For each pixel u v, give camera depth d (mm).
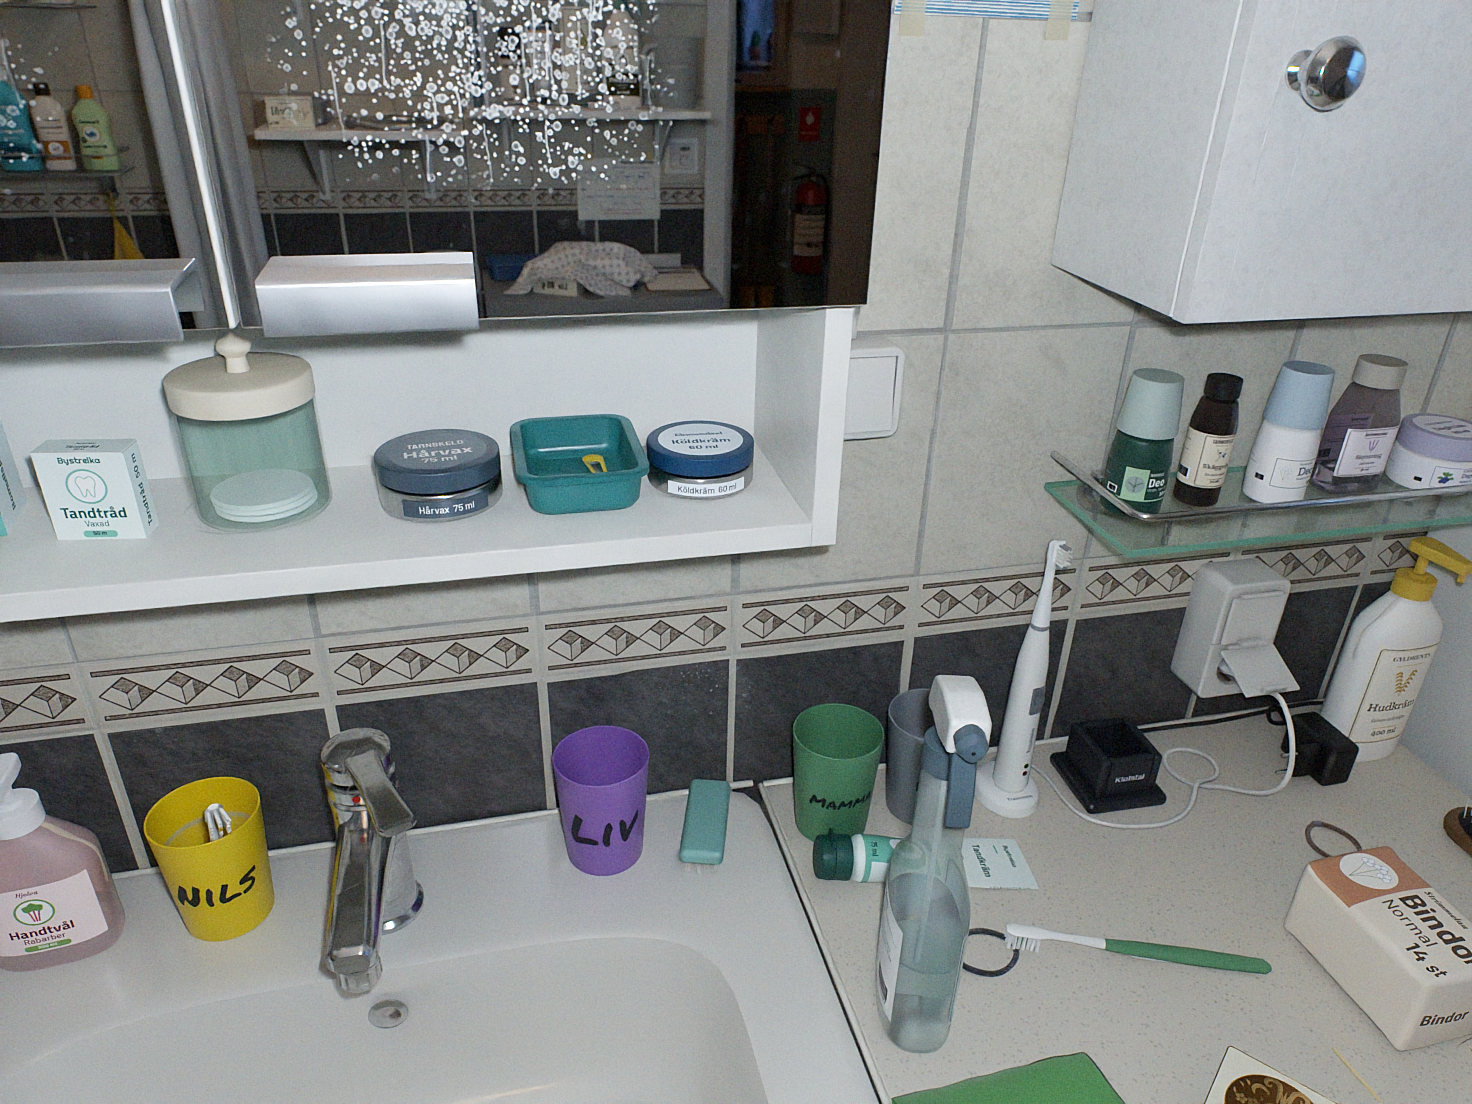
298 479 610
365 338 632
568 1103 765
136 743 734
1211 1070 662
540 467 662
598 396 686
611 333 668
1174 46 587
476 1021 749
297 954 717
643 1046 775
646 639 800
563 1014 764
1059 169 706
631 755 803
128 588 527
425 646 755
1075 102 687
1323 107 530
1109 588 896
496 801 837
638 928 747
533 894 772
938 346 746
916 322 733
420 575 564
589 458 665
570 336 662
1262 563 912
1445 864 832
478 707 791
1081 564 876
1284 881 810
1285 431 764
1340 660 921
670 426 667
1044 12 653
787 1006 692
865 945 743
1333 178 581
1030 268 735
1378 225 603
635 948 747
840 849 778
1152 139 613
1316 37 539
